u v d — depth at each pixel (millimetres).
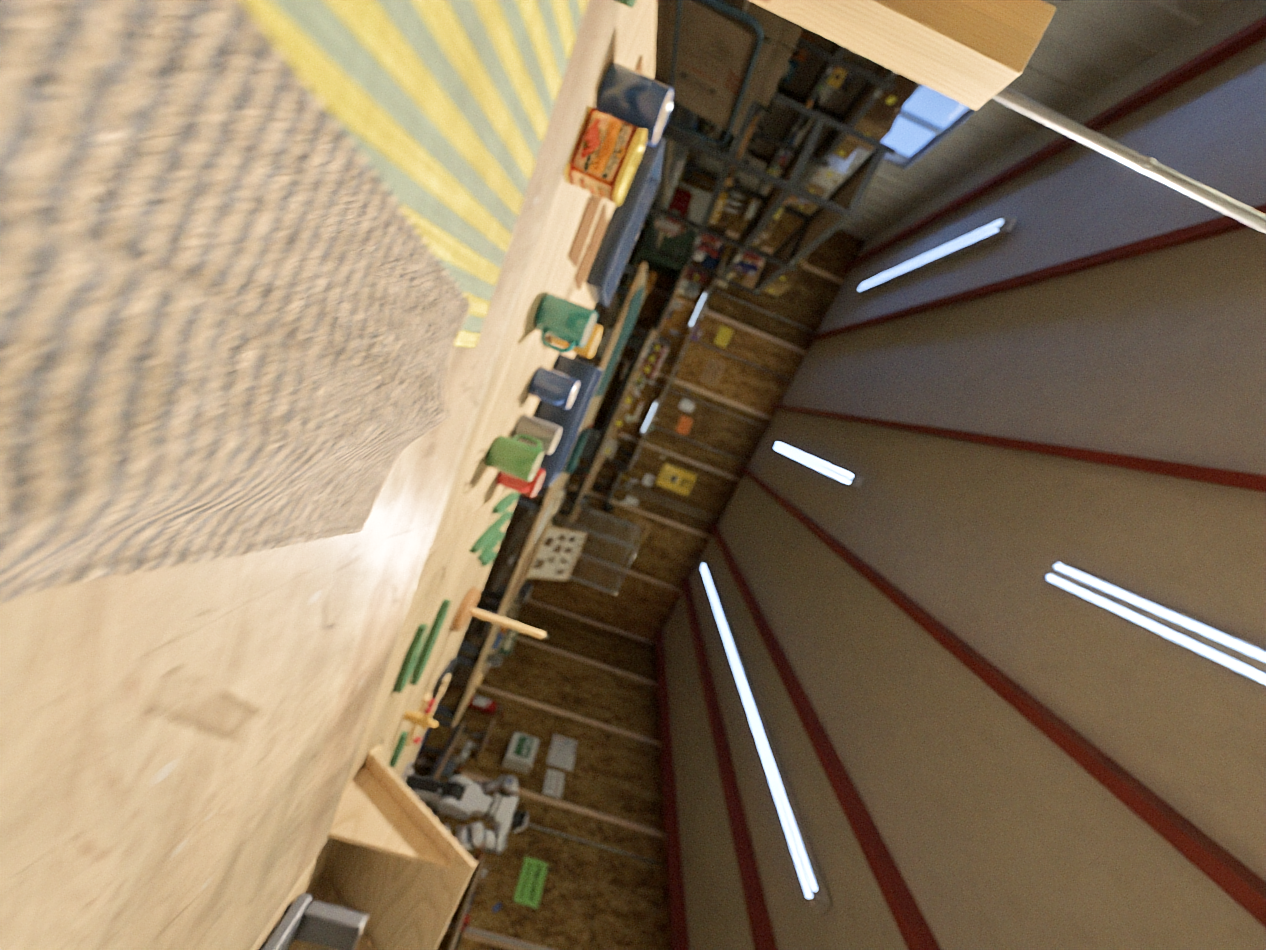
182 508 192
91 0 116
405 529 497
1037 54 3157
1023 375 2800
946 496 2989
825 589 3866
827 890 2592
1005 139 3950
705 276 6200
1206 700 1502
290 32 168
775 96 2611
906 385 3992
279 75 167
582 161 595
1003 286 3128
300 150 187
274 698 374
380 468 373
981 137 4028
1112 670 1773
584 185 622
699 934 3536
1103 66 3063
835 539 4002
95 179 131
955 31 615
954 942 1895
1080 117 3292
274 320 209
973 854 1964
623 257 1188
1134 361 2191
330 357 237
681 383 7117
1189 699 1541
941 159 4471
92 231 135
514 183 395
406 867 885
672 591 8047
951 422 3241
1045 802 1800
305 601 356
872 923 2262
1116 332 2340
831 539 3923
